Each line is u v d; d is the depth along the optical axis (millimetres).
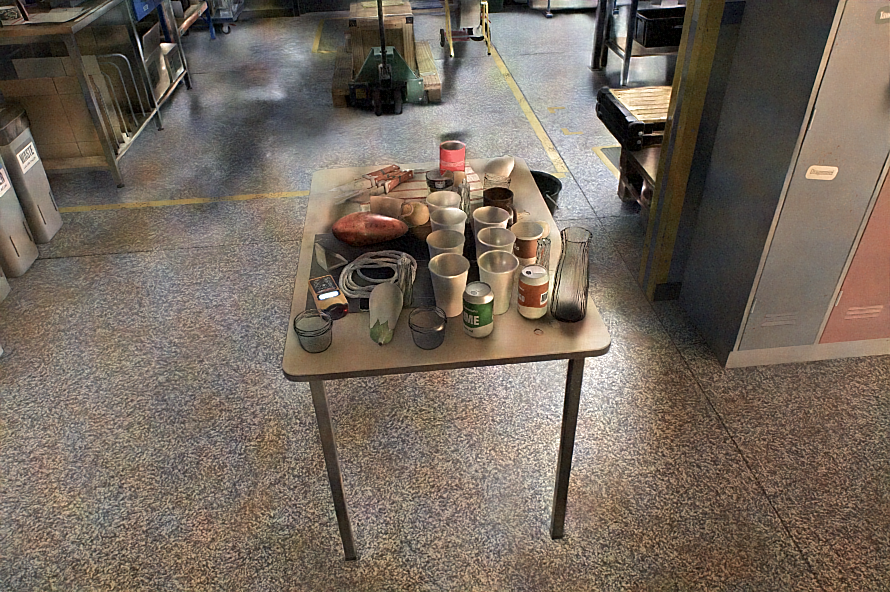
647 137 2853
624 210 3359
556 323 1424
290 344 1393
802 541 1786
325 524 1877
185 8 5967
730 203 2226
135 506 1948
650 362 2401
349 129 4408
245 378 2397
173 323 2685
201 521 1898
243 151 4151
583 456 2051
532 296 1391
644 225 3155
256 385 2364
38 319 2737
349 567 1764
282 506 1932
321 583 1729
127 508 1943
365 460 2065
